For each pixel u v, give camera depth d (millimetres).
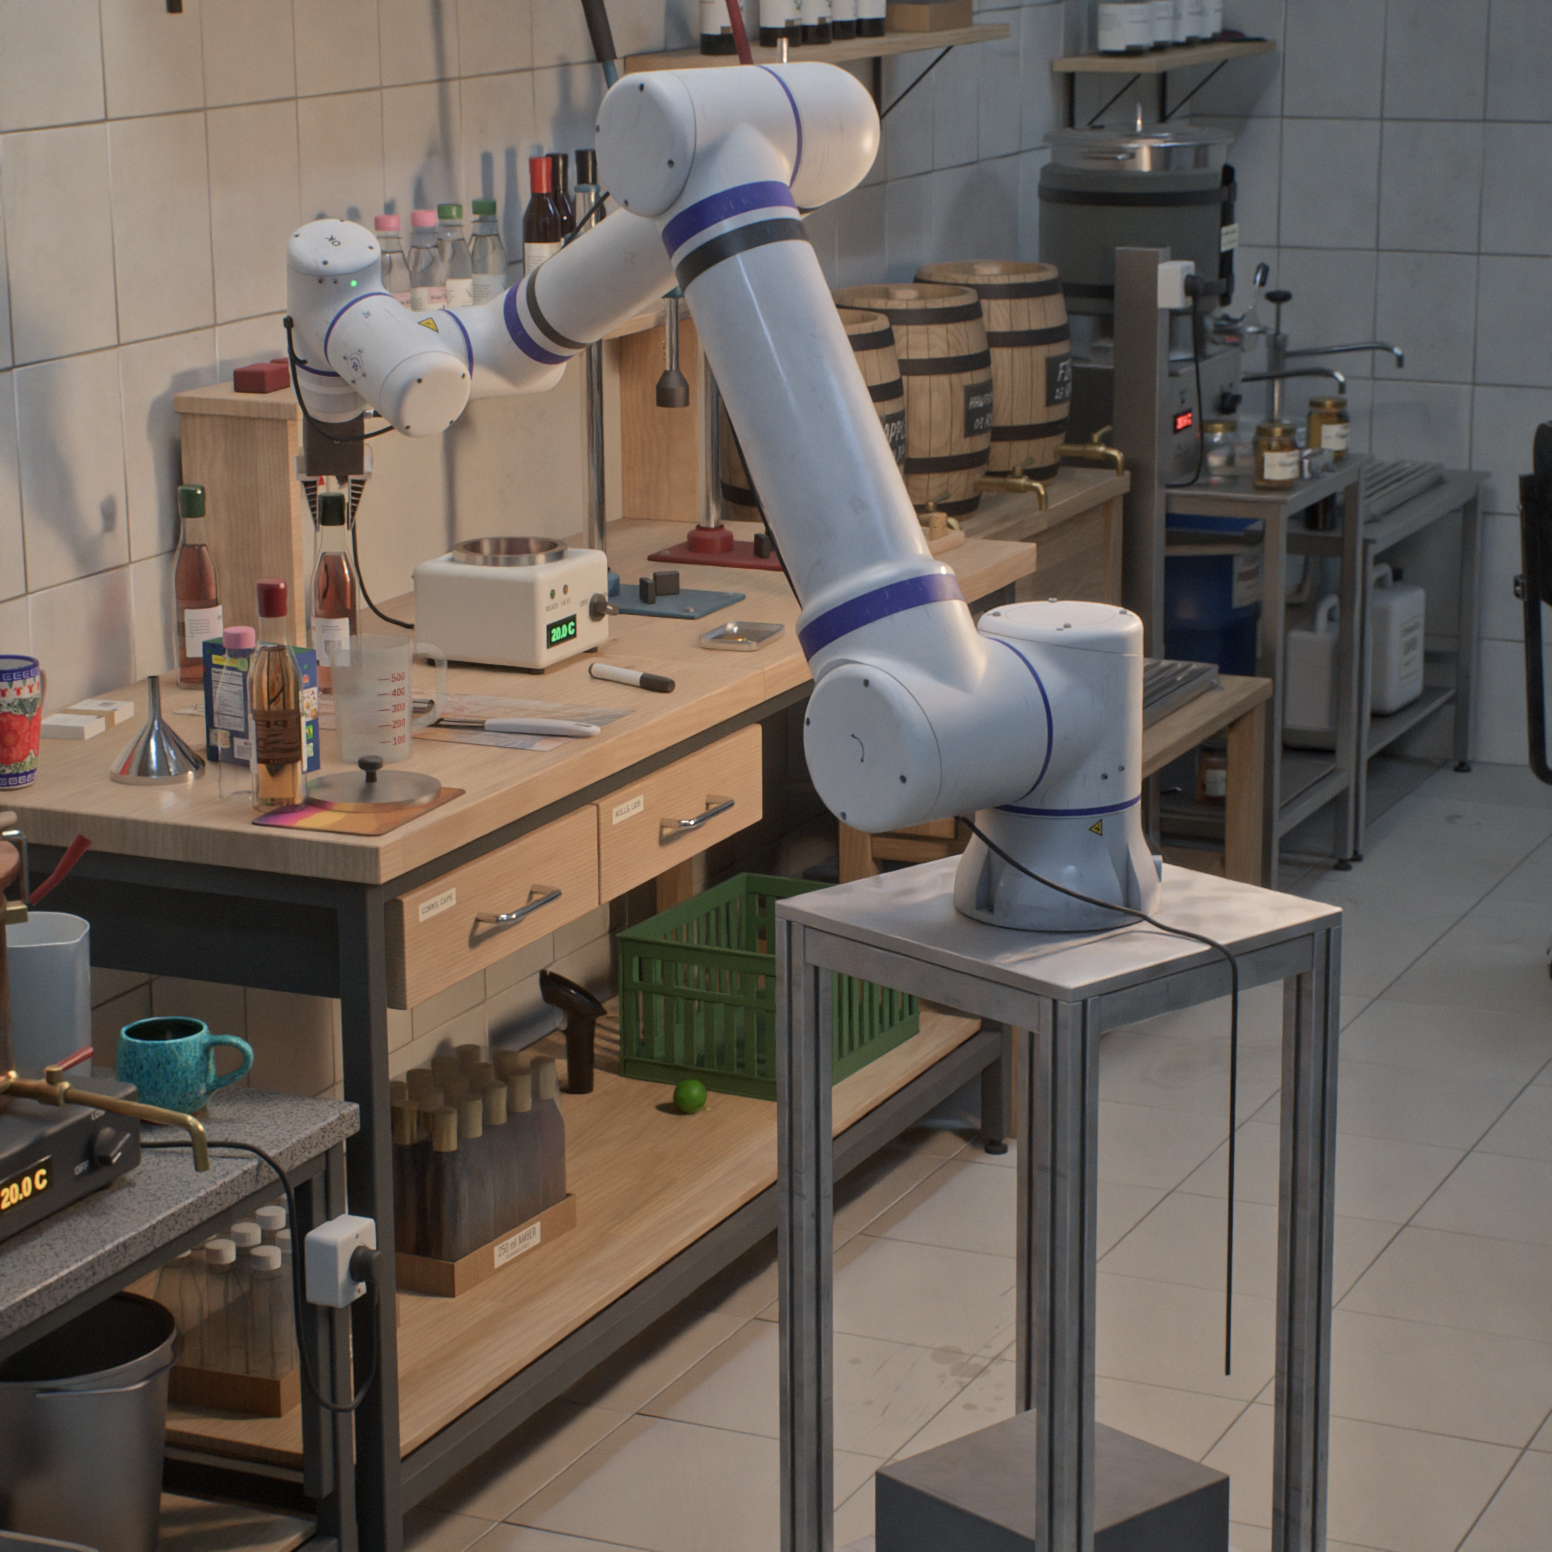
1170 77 7706
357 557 4840
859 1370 4828
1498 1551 4326
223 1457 4134
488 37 5226
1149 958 3596
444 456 5142
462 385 4124
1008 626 3660
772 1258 5203
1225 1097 5844
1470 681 7760
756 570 5228
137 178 4516
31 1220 3517
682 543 5381
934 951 3636
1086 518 6396
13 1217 3491
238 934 4024
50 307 4386
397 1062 5265
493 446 5260
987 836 3719
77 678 4500
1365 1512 4423
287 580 4588
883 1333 4945
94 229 4449
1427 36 7607
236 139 4696
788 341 3619
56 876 3607
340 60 4893
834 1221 5339
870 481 3603
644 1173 4934
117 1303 3971
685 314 5414
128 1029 3845
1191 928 3692
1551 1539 4355
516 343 4155
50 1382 3748
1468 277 7677
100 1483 3809
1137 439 6525
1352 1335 4932
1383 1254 5208
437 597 4615
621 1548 4340
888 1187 5469
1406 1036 6132
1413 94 7642
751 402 3628
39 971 3837
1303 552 7062
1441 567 7830
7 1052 3557
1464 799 7600
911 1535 3900
